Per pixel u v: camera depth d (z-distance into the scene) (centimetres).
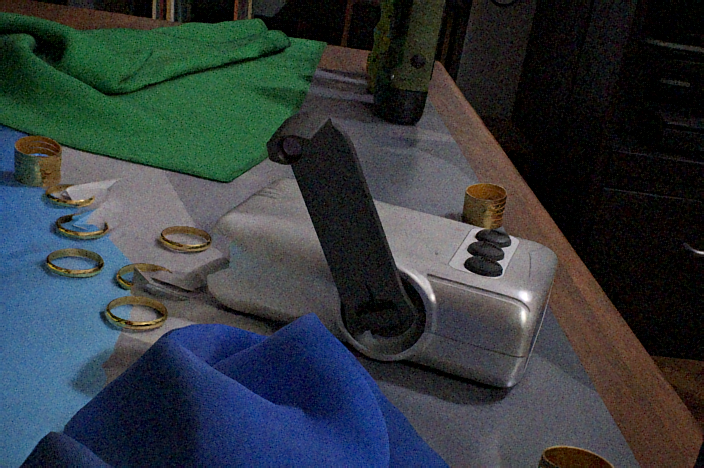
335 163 30.1
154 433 24.5
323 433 24.2
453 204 49.5
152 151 49.2
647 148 160.6
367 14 152.5
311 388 24.9
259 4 196.4
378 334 32.8
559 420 31.5
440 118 65.4
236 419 22.6
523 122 196.8
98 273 35.6
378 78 63.5
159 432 24.3
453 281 31.8
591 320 39.4
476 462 28.5
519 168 179.6
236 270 33.5
